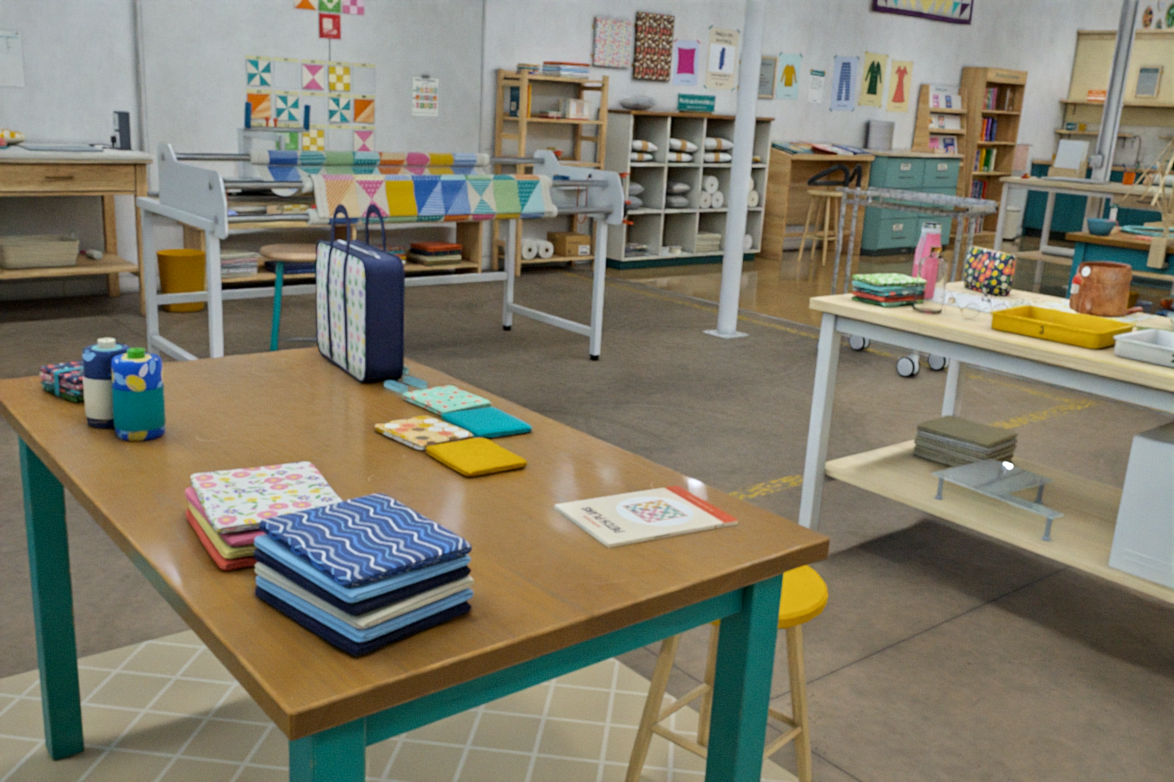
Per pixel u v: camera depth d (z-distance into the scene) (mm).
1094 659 2767
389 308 2059
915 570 3250
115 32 6308
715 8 9194
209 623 1139
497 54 7959
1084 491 3156
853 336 6231
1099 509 3014
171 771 2105
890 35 10735
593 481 1626
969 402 5227
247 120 4616
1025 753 2337
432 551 1139
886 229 10407
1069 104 13112
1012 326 2737
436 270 8059
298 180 4858
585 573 1309
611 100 8729
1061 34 12693
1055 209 12810
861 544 3424
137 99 6472
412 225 7856
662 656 2000
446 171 5395
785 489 3882
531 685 1255
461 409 1927
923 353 6249
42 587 2020
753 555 1390
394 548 1140
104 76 6328
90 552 3055
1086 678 2670
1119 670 2718
